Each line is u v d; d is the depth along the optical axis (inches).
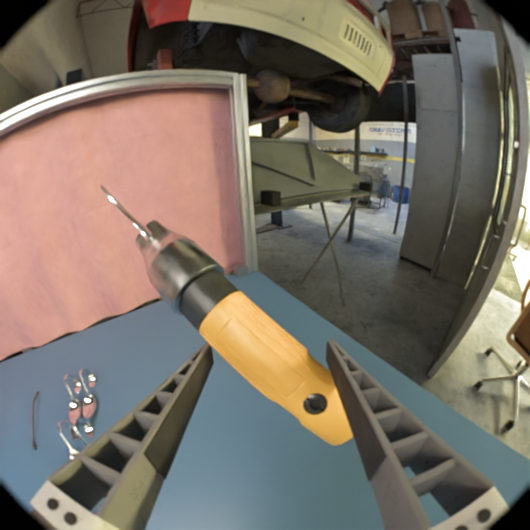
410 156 211.63
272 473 8.15
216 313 4.47
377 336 55.57
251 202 24.18
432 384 37.32
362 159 274.76
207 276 4.95
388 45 25.73
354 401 2.68
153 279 4.96
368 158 265.86
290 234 133.54
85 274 17.37
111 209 17.16
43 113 7.61
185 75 13.69
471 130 44.33
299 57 27.30
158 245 5.31
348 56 25.69
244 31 22.15
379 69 30.80
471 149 48.21
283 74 34.25
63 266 15.31
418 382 39.14
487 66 21.63
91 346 16.14
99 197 15.75
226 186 23.99
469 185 55.31
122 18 44.79
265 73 33.60
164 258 4.86
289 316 20.70
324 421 3.53
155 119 15.61
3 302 10.34
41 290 14.04
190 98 16.57
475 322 51.14
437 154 61.86
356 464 7.97
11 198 8.98
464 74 32.67
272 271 93.09
